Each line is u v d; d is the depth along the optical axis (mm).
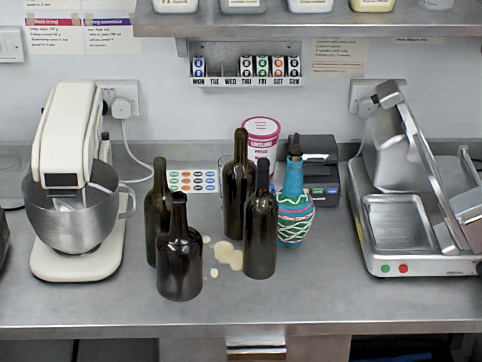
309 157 2144
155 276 1923
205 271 1940
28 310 1824
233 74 2176
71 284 1895
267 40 2145
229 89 2220
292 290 1892
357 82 2198
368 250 1904
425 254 1883
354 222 2103
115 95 2170
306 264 1967
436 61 2197
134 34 1818
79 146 1745
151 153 2296
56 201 1894
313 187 2113
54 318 1805
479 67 2212
